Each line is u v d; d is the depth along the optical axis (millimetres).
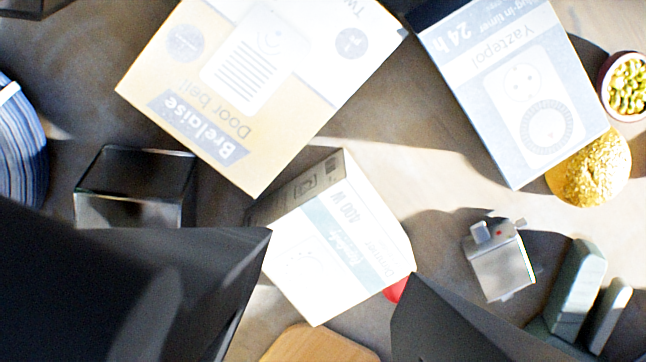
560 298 511
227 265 71
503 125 410
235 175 425
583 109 405
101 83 451
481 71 394
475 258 488
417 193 496
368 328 551
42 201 475
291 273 465
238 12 379
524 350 72
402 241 477
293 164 483
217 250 76
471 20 379
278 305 537
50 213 496
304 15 382
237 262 74
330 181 443
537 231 514
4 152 426
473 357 76
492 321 85
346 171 441
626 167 458
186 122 408
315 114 409
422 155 483
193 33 384
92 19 430
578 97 402
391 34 388
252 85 400
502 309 548
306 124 411
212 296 61
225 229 91
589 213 509
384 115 468
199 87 399
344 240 454
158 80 396
